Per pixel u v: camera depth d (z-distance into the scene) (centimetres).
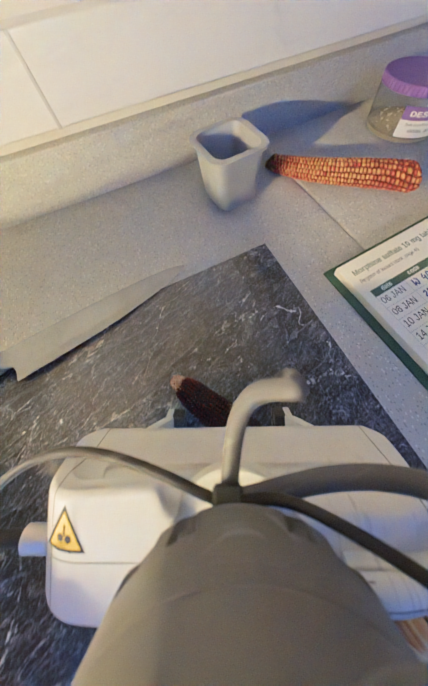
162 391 26.5
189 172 45.7
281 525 8.7
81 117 32.8
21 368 28.0
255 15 32.6
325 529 12.2
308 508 9.3
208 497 10.7
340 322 28.9
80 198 43.2
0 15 27.3
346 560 11.7
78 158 38.5
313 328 28.7
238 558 7.3
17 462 24.3
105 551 12.4
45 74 28.5
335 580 7.3
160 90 34.3
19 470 12.6
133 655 5.9
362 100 53.2
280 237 36.1
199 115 41.4
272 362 27.1
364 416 23.8
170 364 27.9
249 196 39.1
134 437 18.5
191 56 32.9
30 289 35.0
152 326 30.4
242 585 6.6
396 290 28.8
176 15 29.4
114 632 6.8
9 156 35.8
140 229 39.2
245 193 38.1
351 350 27.2
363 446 16.8
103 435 18.7
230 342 28.6
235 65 35.9
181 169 46.3
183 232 38.2
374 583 10.7
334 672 5.2
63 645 18.1
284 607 6.2
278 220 37.8
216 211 39.9
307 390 8.4
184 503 13.3
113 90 32.1
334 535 12.1
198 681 5.1
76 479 13.8
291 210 38.7
